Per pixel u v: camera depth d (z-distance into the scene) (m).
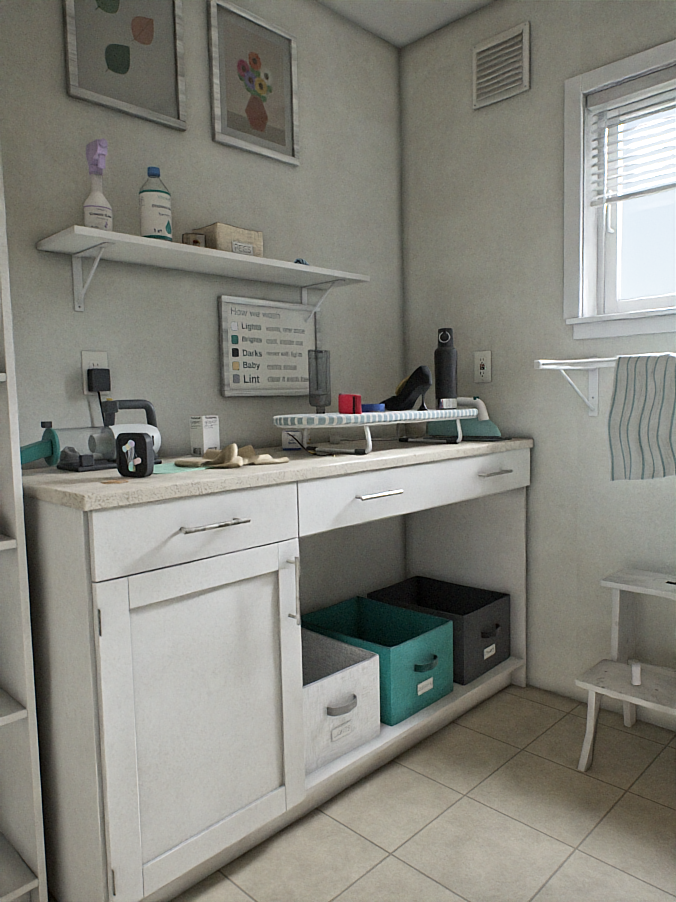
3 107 1.565
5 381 1.245
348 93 2.388
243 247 1.860
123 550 1.212
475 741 2.009
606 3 2.023
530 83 2.214
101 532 1.180
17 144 1.590
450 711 2.125
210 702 1.374
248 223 2.092
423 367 2.016
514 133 2.268
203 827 1.374
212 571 1.355
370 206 2.497
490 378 2.400
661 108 2.043
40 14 1.616
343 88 2.369
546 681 2.336
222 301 2.009
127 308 1.810
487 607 2.249
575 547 2.223
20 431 1.622
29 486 1.323
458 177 2.437
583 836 1.568
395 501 1.771
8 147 1.576
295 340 2.241
